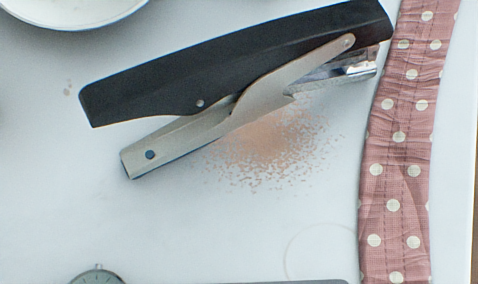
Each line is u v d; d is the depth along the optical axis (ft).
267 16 1.790
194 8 1.803
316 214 1.595
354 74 1.679
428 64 1.722
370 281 1.528
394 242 1.560
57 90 1.725
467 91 1.699
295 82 1.652
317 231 1.580
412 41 1.746
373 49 1.626
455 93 1.698
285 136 1.665
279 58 1.517
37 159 1.659
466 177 1.619
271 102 1.609
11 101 1.716
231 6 1.803
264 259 1.559
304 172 1.631
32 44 1.772
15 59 1.758
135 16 1.797
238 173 1.636
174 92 1.468
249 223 1.590
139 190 1.626
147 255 1.569
